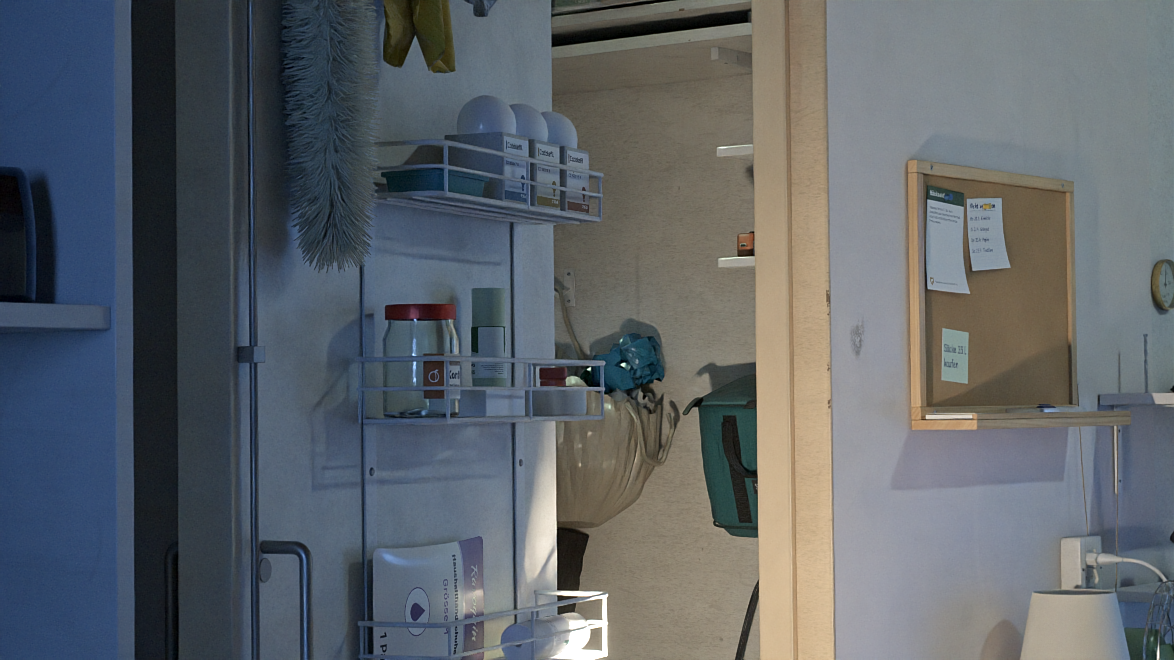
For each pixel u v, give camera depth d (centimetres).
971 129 369.0
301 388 225.8
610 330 415.3
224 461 214.6
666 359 408.2
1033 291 380.6
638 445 393.5
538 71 275.9
